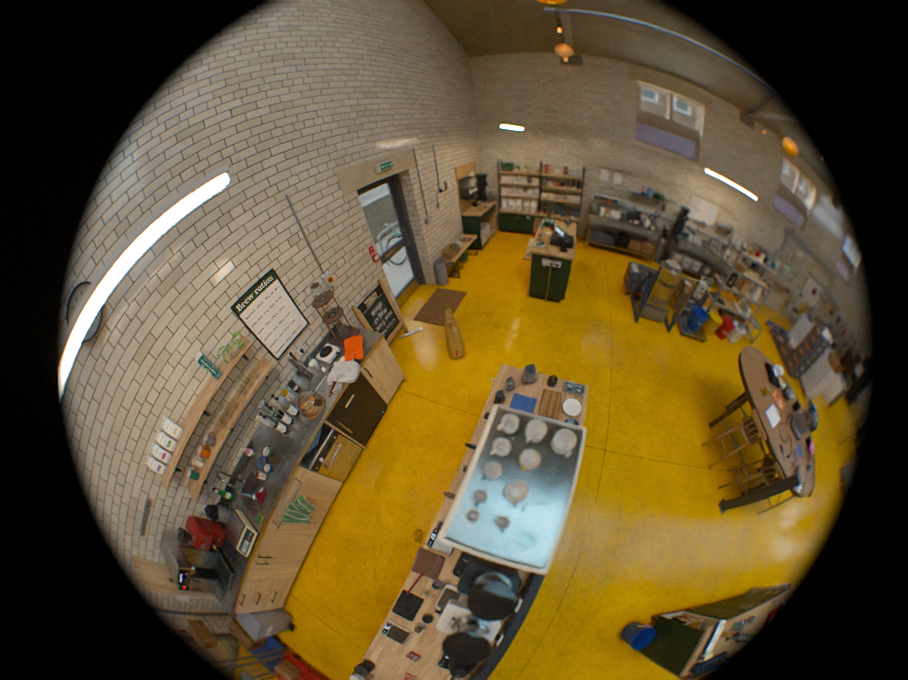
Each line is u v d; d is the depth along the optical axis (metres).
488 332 3.451
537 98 2.930
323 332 2.309
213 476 1.135
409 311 3.962
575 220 4.644
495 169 4.721
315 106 1.097
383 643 0.640
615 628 0.868
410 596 0.904
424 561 1.064
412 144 2.515
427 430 2.595
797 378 1.653
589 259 4.559
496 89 3.002
